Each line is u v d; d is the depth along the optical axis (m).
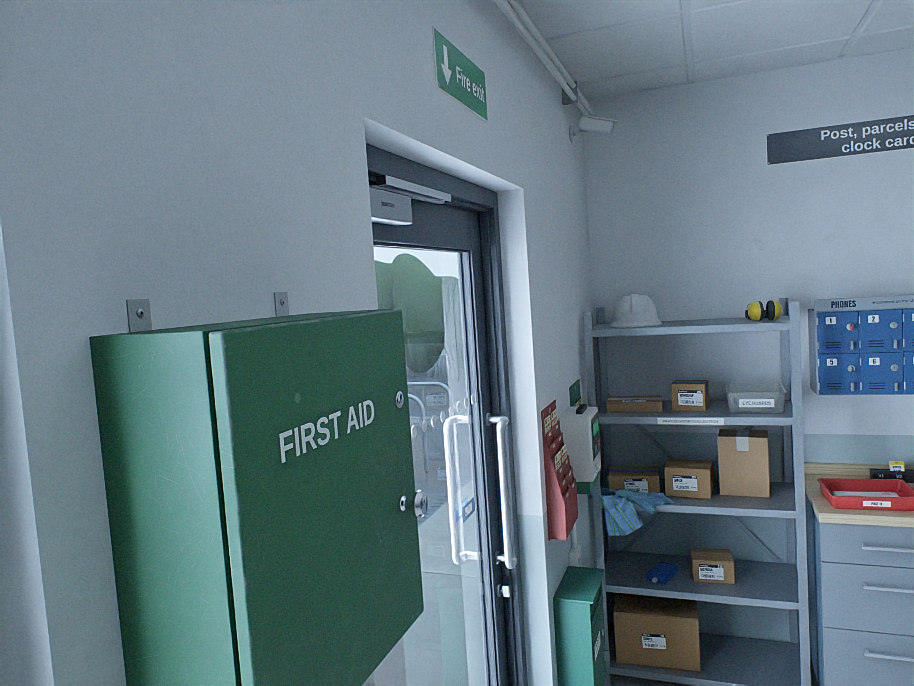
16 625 0.578
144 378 0.594
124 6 0.665
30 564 0.565
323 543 0.692
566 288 2.712
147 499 0.605
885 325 2.690
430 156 1.506
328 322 0.717
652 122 3.130
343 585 0.726
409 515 0.889
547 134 2.485
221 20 0.801
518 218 2.132
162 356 0.584
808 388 3.002
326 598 0.693
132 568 0.620
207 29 0.777
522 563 2.234
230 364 0.568
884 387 2.711
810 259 2.952
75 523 0.593
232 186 0.808
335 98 1.045
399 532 0.859
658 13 2.215
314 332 0.691
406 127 1.293
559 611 2.278
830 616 2.575
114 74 0.651
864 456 2.949
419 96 1.359
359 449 0.770
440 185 1.682
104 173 0.635
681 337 3.172
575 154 3.023
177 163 0.725
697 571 2.945
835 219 2.905
